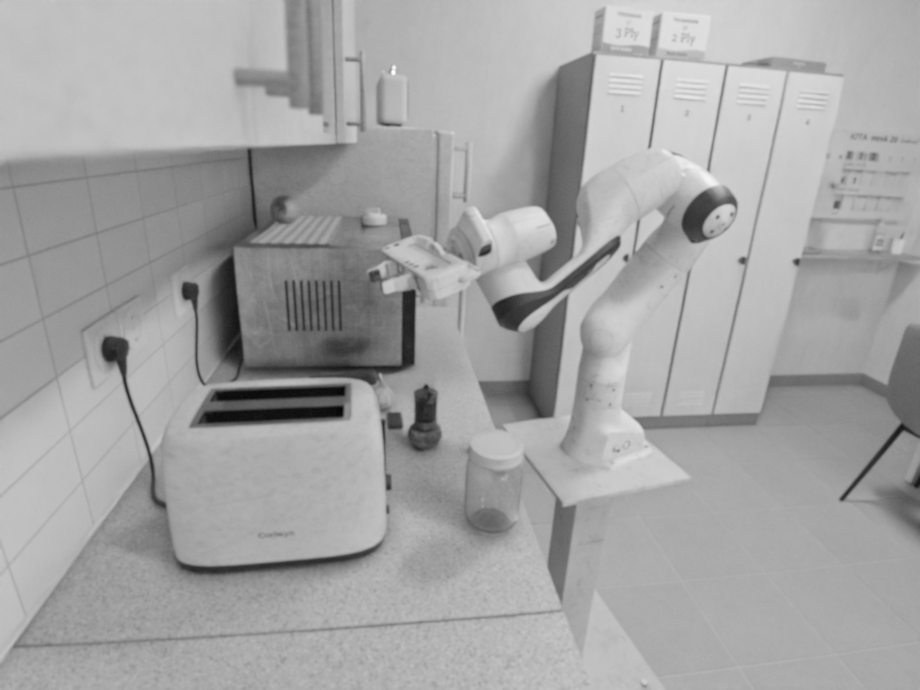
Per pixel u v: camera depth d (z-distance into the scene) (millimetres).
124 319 770
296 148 1520
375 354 1201
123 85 172
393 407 1055
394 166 1573
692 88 2206
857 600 1744
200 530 606
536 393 2982
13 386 545
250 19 334
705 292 2547
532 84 2577
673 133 2262
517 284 891
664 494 2274
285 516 617
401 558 672
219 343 1240
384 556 674
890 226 3111
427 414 887
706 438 2740
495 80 2549
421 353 1331
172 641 543
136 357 825
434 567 660
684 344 2632
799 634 1612
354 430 612
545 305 895
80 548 652
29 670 501
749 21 2604
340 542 645
